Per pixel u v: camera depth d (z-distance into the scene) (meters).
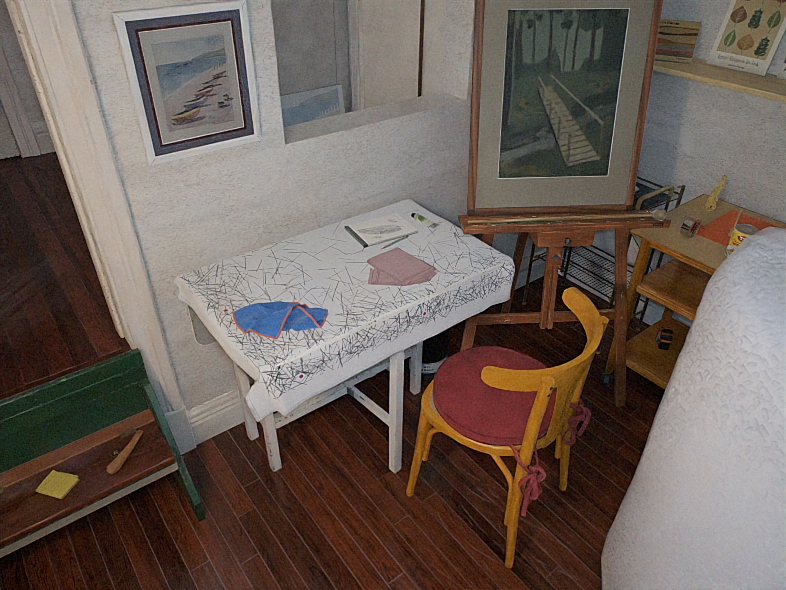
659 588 1.446
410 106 2.230
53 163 3.088
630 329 2.855
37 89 1.464
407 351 2.346
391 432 2.041
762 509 1.119
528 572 1.847
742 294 1.123
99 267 1.764
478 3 1.797
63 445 1.879
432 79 2.554
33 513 1.681
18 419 1.726
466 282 1.805
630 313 2.317
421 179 2.348
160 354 1.950
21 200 2.733
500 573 1.844
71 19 1.369
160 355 1.952
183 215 1.801
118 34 1.447
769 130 2.184
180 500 2.050
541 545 1.923
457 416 1.712
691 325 2.712
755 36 2.073
